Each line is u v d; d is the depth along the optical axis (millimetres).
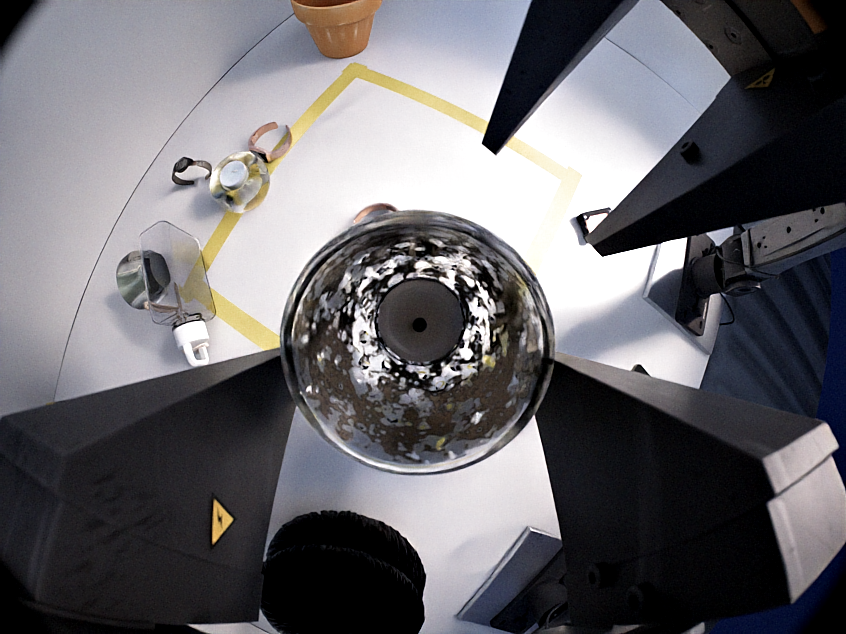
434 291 136
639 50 469
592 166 445
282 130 412
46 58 111
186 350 310
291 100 418
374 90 429
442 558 373
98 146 270
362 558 277
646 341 425
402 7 455
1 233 162
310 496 369
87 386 347
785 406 1442
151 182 388
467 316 147
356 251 100
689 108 495
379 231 86
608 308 423
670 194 61
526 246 421
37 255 239
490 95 443
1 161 123
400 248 120
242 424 65
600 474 57
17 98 104
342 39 378
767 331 1466
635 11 385
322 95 422
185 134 400
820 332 1576
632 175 452
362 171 414
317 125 416
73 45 135
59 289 302
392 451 101
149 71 274
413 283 135
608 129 458
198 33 302
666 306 419
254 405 72
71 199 266
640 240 74
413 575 306
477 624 363
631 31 437
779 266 229
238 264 390
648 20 385
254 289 389
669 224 64
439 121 431
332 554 270
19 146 141
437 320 138
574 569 59
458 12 463
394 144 421
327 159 412
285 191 404
